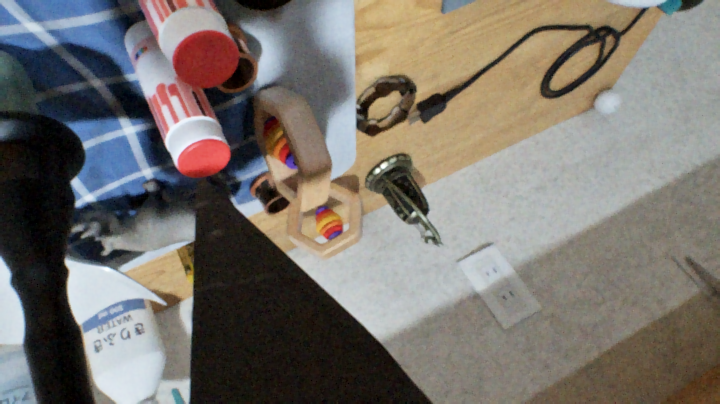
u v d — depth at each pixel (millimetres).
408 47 464
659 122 832
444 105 556
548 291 678
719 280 659
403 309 666
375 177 627
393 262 702
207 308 51
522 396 608
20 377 521
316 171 330
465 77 559
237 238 62
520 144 809
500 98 645
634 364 627
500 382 617
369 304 670
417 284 684
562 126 828
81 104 301
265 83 365
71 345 172
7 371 519
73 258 340
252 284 53
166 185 404
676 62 905
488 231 727
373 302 671
